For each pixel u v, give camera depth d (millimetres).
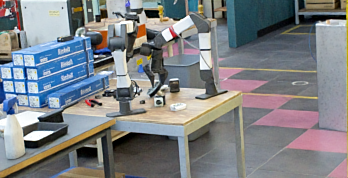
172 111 3916
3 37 5846
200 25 4060
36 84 4175
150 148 5998
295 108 6813
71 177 4367
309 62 8671
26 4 5855
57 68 4298
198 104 4013
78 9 5656
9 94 4307
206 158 5655
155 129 3775
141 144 6120
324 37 5975
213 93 4150
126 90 3892
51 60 4251
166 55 9763
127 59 4113
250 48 9783
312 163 5368
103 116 3926
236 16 9856
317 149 5658
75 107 4157
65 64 4357
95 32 5481
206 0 12739
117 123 3887
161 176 5349
